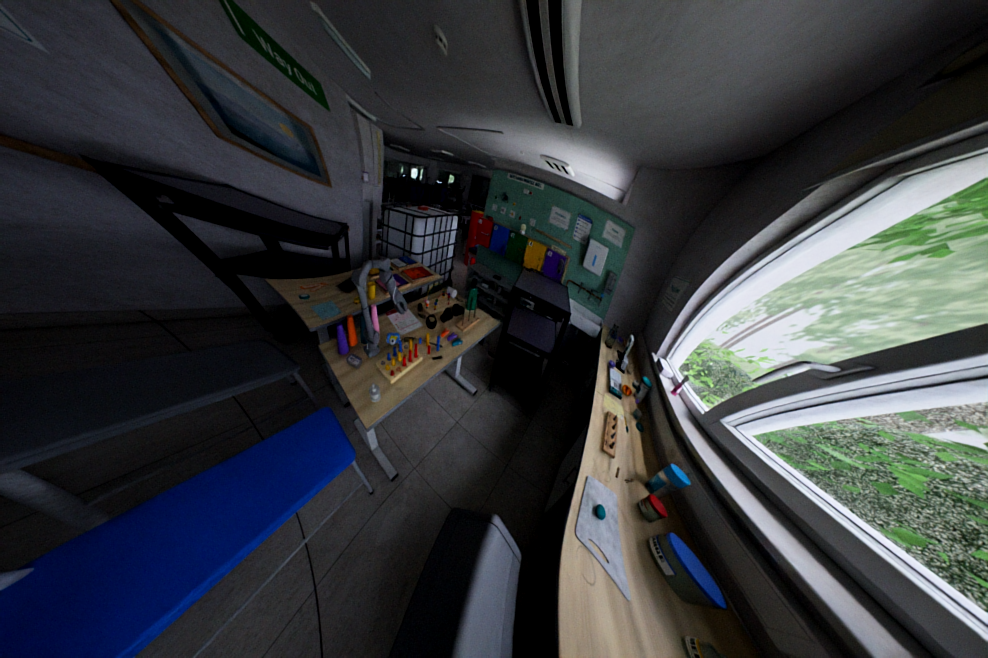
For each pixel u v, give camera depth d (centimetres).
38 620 71.0
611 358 198.1
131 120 158.5
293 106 182.4
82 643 68.2
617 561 67.2
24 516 113.7
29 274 162.9
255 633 90.0
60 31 150.2
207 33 163.5
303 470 85.1
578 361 302.7
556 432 212.6
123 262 169.4
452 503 131.7
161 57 158.0
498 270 331.3
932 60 123.9
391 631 89.3
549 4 90.2
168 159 164.2
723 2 94.0
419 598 55.2
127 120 158.1
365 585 94.3
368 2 158.0
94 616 70.0
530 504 146.1
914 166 109.4
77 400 101.7
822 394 83.8
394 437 154.8
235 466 85.8
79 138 155.6
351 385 95.0
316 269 180.7
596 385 156.0
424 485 134.8
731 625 72.3
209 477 84.1
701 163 169.3
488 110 206.4
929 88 116.3
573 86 117.3
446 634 46.1
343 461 90.0
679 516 89.0
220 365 114.7
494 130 276.1
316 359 177.6
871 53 119.0
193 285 181.6
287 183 188.0
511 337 196.4
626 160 192.8
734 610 74.9
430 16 131.4
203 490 82.0
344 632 88.7
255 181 179.2
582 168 301.0
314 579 95.0
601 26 98.6
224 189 159.1
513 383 223.7
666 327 166.7
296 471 84.7
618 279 238.8
